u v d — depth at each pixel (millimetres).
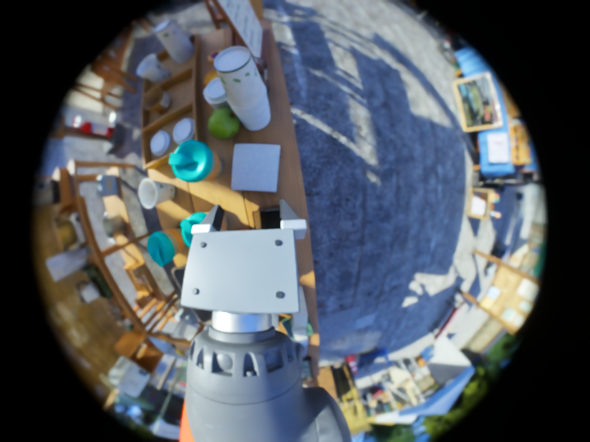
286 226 145
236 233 128
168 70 202
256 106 208
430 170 1142
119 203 880
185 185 339
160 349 898
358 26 566
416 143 1051
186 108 248
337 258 1410
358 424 990
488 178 866
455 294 2024
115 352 525
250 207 368
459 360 1604
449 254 1547
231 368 60
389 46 637
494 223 1477
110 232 866
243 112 216
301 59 793
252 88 159
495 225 1501
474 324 4321
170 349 996
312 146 1078
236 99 174
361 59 759
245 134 311
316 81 878
